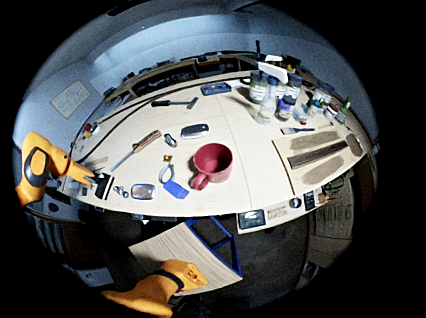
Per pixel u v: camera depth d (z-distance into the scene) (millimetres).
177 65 1435
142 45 1276
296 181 219
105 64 1260
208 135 380
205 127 371
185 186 305
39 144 76
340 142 197
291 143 276
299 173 226
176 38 1269
